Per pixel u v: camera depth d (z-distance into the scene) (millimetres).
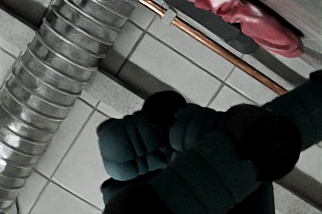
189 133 155
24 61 716
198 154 123
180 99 162
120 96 820
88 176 888
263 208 133
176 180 119
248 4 315
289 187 897
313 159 886
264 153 120
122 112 826
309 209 869
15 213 892
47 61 697
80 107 861
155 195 118
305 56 644
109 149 159
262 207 133
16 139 722
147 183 123
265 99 861
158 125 158
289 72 851
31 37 798
